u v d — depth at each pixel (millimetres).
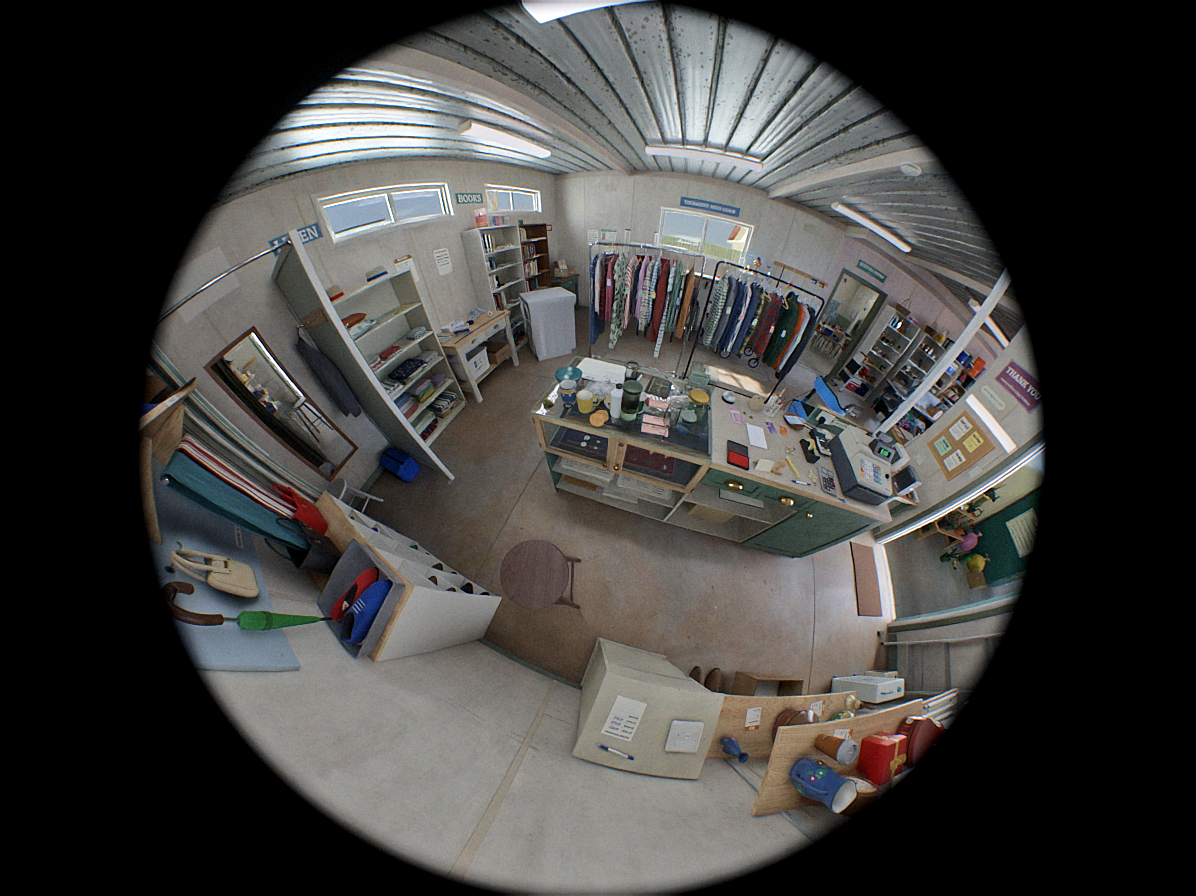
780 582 1266
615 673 536
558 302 2504
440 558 1414
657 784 253
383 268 1055
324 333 746
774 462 818
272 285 463
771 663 911
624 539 1566
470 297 2304
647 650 1089
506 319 2417
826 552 1344
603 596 1319
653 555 1487
